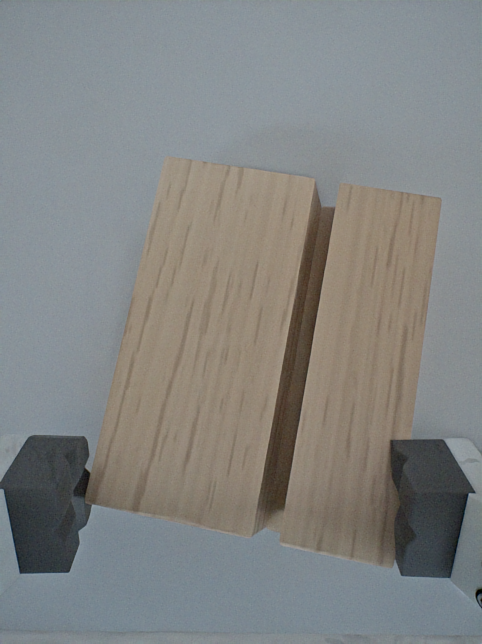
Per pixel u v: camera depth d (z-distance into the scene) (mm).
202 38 134
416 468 89
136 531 112
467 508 84
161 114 130
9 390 119
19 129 132
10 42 137
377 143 126
